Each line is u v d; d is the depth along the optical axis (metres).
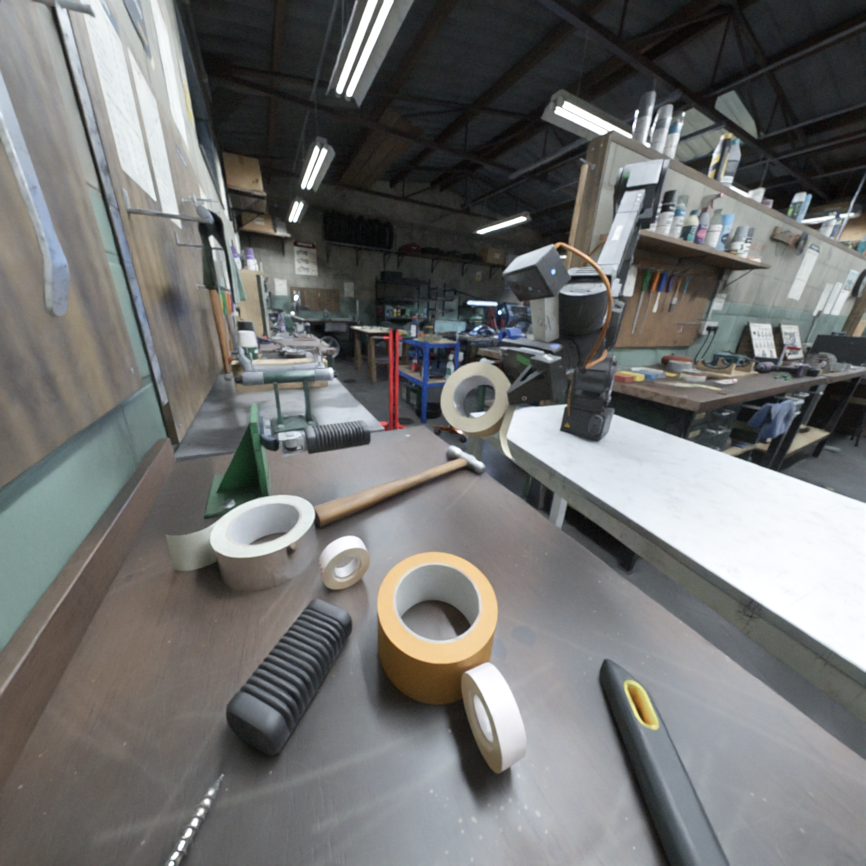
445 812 0.191
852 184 4.490
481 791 0.200
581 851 0.179
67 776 0.198
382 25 1.624
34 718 0.219
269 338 2.365
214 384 1.166
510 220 4.803
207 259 0.667
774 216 2.099
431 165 5.852
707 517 0.470
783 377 1.734
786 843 0.185
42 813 0.184
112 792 0.192
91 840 0.175
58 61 0.408
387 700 0.244
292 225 5.906
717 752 0.223
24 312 0.264
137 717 0.227
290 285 6.210
